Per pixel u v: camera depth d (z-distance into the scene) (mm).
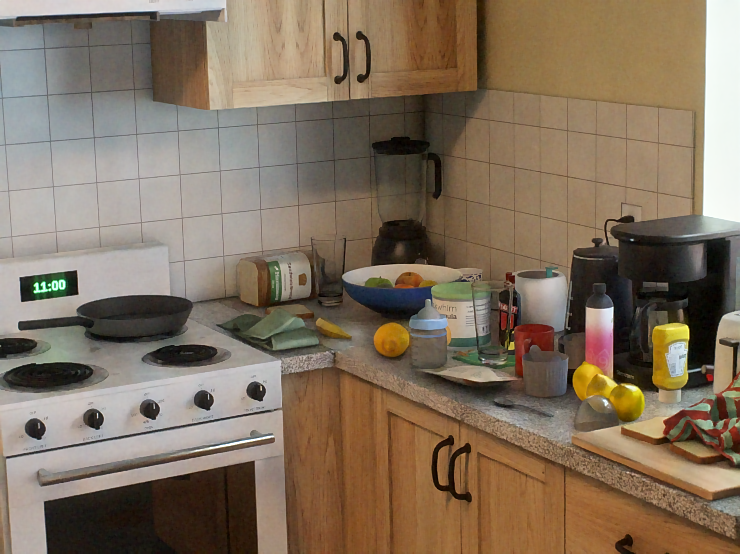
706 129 3304
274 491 3416
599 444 2717
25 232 3742
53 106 3727
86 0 3249
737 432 2607
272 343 3467
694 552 2533
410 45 3816
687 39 3316
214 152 3952
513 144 3900
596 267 3325
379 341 3372
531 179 3852
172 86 3737
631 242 3083
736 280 3114
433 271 3891
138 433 3271
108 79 3784
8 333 3679
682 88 3348
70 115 3751
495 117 3954
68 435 3165
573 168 3701
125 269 3799
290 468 3496
